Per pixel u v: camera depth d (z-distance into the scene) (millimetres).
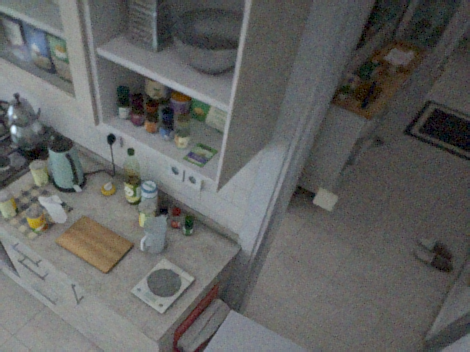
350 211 3066
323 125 2608
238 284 1966
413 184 3224
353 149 2886
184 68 1036
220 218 1713
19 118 1880
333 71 1069
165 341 1663
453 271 2773
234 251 1728
